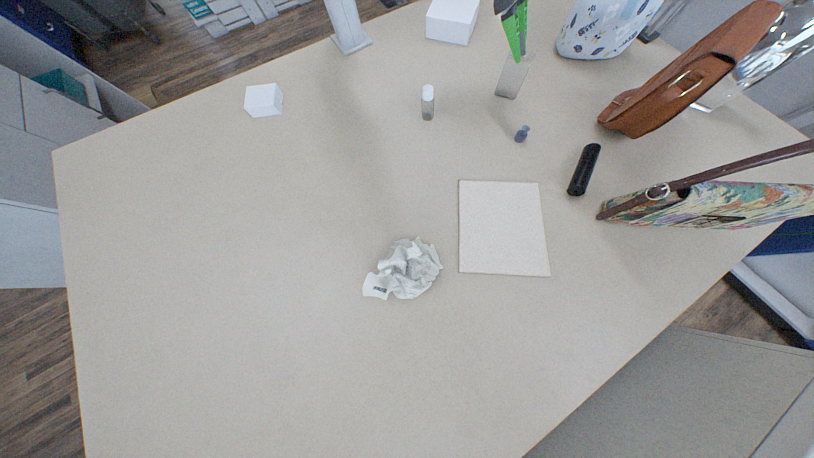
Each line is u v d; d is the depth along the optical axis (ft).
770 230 1.459
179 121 1.806
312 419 1.157
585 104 1.819
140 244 1.473
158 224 1.518
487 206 1.508
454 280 1.377
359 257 1.430
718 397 1.090
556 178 1.600
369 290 1.313
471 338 1.271
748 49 1.066
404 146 1.704
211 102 1.868
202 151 1.708
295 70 1.980
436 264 1.380
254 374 1.225
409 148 1.697
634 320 1.293
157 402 1.188
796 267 3.078
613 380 1.516
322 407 1.173
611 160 1.644
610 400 1.407
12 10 4.533
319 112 1.821
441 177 1.613
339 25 1.861
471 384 1.199
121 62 5.694
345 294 1.357
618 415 1.299
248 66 5.599
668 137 1.705
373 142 1.719
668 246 1.432
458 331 1.284
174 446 1.127
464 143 1.707
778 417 0.914
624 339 1.262
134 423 1.159
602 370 1.214
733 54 1.049
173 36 5.999
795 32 1.302
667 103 1.231
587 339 1.264
